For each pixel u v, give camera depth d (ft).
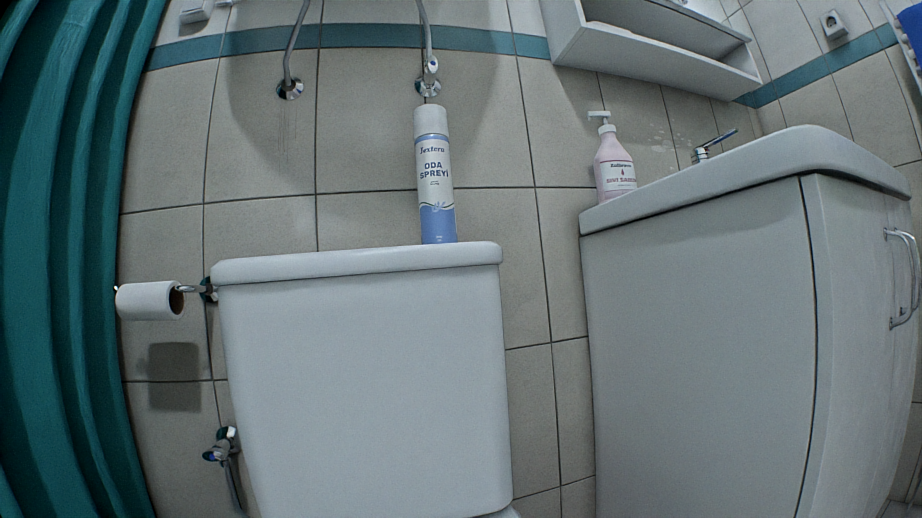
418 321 1.325
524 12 2.241
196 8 1.563
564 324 2.099
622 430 1.794
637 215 1.560
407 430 1.285
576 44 2.023
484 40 2.136
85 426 0.959
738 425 1.067
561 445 2.033
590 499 2.056
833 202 0.784
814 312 0.799
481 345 1.380
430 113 1.599
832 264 0.749
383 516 1.232
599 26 1.873
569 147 2.216
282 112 1.783
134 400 1.434
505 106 2.127
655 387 1.539
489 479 1.351
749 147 0.948
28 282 0.741
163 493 1.410
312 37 1.854
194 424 1.525
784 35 2.311
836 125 2.061
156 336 1.514
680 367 1.381
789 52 2.325
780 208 0.898
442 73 2.041
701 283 1.258
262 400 1.157
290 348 1.199
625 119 2.366
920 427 1.203
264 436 1.147
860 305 0.810
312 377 1.212
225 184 1.678
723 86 2.460
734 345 1.107
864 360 0.813
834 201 0.787
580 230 2.083
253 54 1.755
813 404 0.783
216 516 1.486
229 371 1.152
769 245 0.952
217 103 1.687
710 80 2.387
